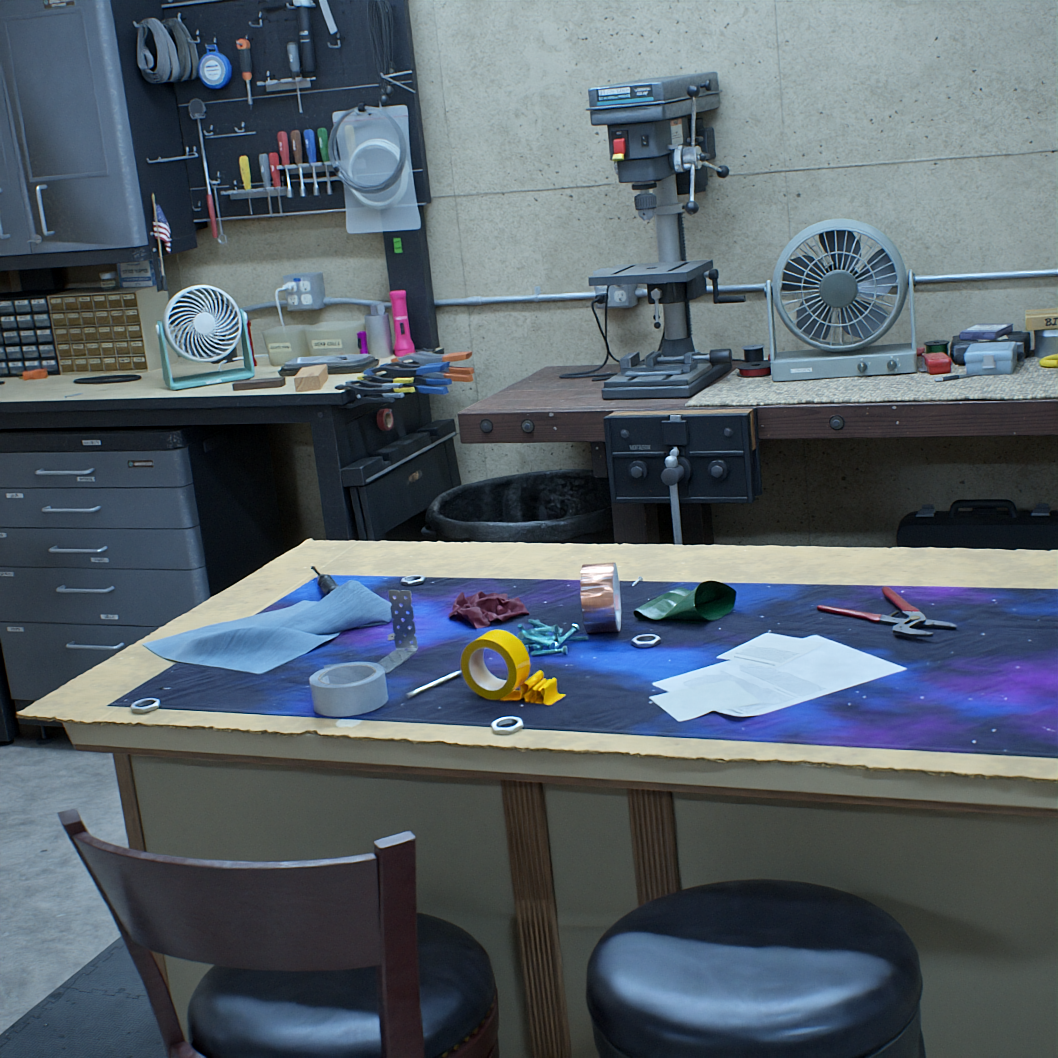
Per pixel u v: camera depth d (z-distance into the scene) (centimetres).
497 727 244.7
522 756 240.6
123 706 271.7
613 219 478.1
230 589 329.6
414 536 500.0
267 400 459.4
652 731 239.3
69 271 550.5
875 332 434.8
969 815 231.6
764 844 244.2
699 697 249.4
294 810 273.9
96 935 404.8
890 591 282.7
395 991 216.4
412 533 498.8
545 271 489.7
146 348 514.9
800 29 445.6
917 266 450.5
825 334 434.1
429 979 236.9
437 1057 228.3
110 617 502.5
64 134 493.5
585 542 448.8
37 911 420.1
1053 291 439.4
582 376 471.8
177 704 269.9
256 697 269.3
